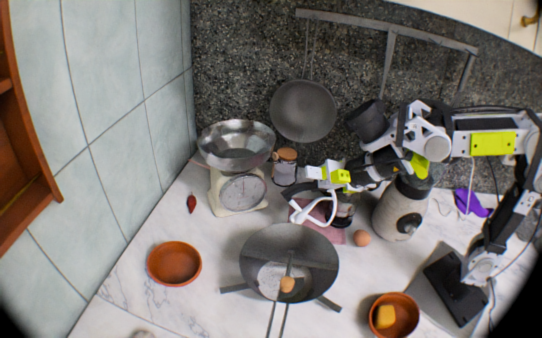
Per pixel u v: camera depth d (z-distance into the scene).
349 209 0.647
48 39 0.315
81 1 0.359
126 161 0.582
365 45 0.669
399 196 0.588
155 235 0.643
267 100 0.825
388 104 0.729
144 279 0.527
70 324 0.370
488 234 0.366
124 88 0.537
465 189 0.774
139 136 0.622
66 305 0.372
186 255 0.592
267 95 0.817
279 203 0.767
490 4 0.267
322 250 0.559
